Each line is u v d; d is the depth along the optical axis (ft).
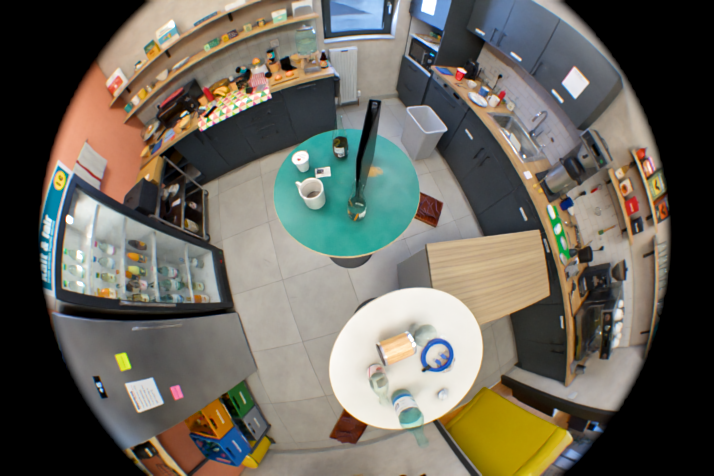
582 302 2.546
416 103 6.490
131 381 0.868
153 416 0.819
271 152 6.780
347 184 2.495
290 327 5.330
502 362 4.883
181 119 3.620
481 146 4.533
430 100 5.693
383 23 4.086
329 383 4.885
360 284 5.692
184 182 4.786
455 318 2.070
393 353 1.632
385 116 7.426
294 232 2.327
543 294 2.925
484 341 5.155
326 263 5.841
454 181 6.629
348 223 2.360
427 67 4.894
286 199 2.439
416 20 3.745
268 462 3.067
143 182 2.892
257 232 6.068
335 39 4.371
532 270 3.072
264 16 2.632
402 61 5.720
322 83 4.526
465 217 6.265
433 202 5.966
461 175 5.981
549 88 1.922
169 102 3.143
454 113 4.935
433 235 6.087
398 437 3.997
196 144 4.481
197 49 2.527
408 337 1.722
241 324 5.287
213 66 3.466
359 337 2.026
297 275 5.737
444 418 4.407
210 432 2.164
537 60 1.692
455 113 4.893
